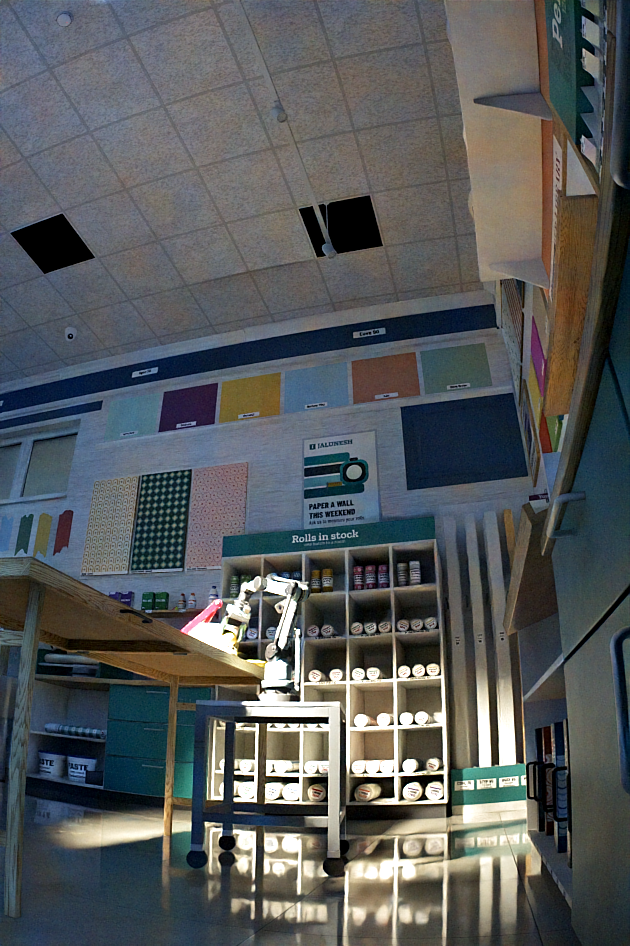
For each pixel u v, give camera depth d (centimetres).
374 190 440.1
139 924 105.5
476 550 411.5
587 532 71.8
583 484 71.9
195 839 177.6
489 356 509.6
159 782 369.1
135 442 578.4
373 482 487.7
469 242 482.7
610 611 63.2
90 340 610.4
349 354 550.0
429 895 135.9
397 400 515.2
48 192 436.0
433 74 345.4
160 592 485.4
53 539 557.6
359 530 414.3
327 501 492.0
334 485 496.6
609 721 61.1
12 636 126.2
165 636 175.3
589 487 68.5
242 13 271.7
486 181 237.5
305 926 111.7
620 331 47.3
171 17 311.2
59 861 158.8
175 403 586.7
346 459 504.0
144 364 623.7
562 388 231.4
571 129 148.0
